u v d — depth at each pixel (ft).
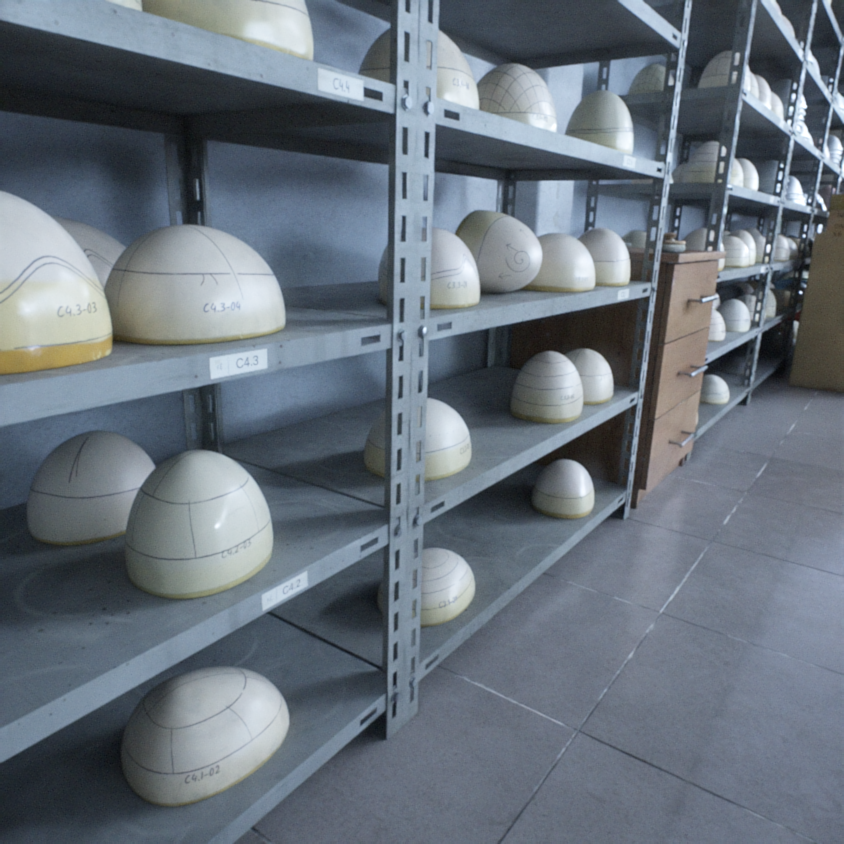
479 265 3.958
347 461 3.807
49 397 1.702
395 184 2.627
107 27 1.651
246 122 3.177
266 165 4.351
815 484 6.985
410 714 3.498
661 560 5.273
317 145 4.199
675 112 5.117
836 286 10.823
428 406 3.635
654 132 9.980
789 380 11.513
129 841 2.459
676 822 2.931
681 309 5.982
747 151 11.700
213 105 3.060
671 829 2.896
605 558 5.279
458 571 4.032
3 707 1.833
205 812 2.588
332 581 4.285
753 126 8.999
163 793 2.590
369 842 2.796
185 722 2.642
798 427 9.054
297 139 4.061
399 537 3.107
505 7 4.437
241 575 2.478
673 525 5.910
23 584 2.446
